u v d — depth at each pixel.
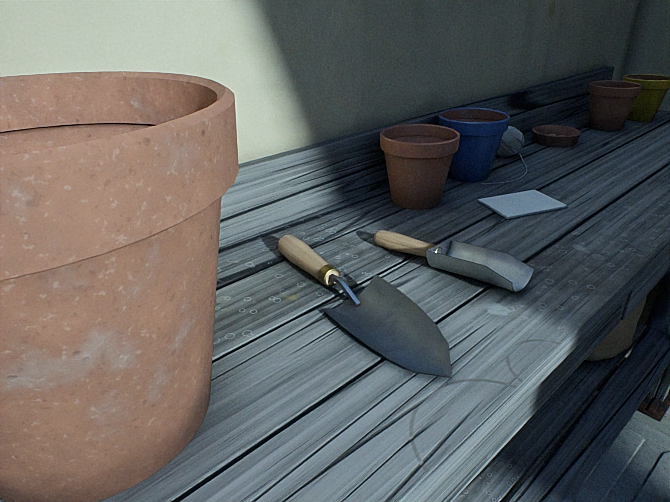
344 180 0.780
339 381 0.428
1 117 0.388
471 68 0.946
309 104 0.706
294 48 0.657
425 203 0.753
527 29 1.036
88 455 0.299
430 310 0.520
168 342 0.298
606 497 1.243
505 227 0.697
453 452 0.362
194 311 0.313
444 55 0.877
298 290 0.560
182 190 0.245
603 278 0.569
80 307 0.240
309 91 0.698
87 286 0.236
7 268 0.201
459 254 0.605
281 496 0.331
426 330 0.463
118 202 0.218
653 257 0.614
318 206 0.759
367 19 0.727
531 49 1.074
